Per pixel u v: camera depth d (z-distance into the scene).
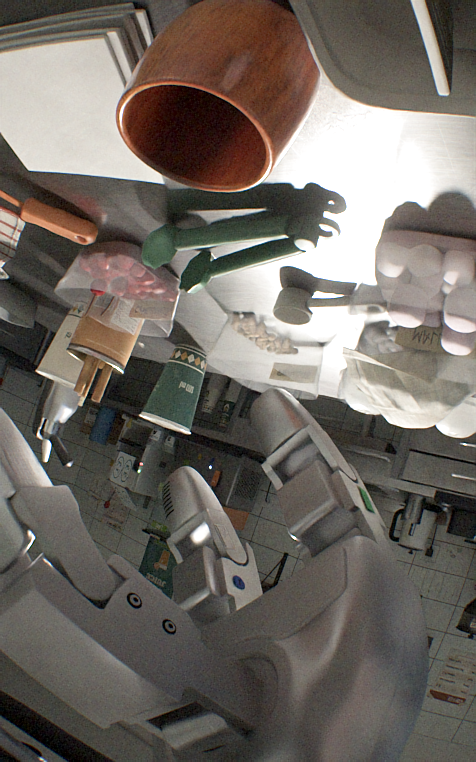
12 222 0.483
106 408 2.744
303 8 0.119
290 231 0.309
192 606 0.157
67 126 0.234
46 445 0.831
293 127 0.153
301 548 0.147
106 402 2.524
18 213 0.457
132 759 1.967
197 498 0.196
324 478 0.151
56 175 0.357
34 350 2.151
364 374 0.418
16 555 0.075
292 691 0.077
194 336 0.707
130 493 2.645
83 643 0.066
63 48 0.168
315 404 2.649
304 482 0.156
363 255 0.339
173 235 0.373
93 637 0.066
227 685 0.079
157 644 0.075
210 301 0.543
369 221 0.295
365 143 0.225
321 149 0.243
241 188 0.177
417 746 1.629
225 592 0.155
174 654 0.076
